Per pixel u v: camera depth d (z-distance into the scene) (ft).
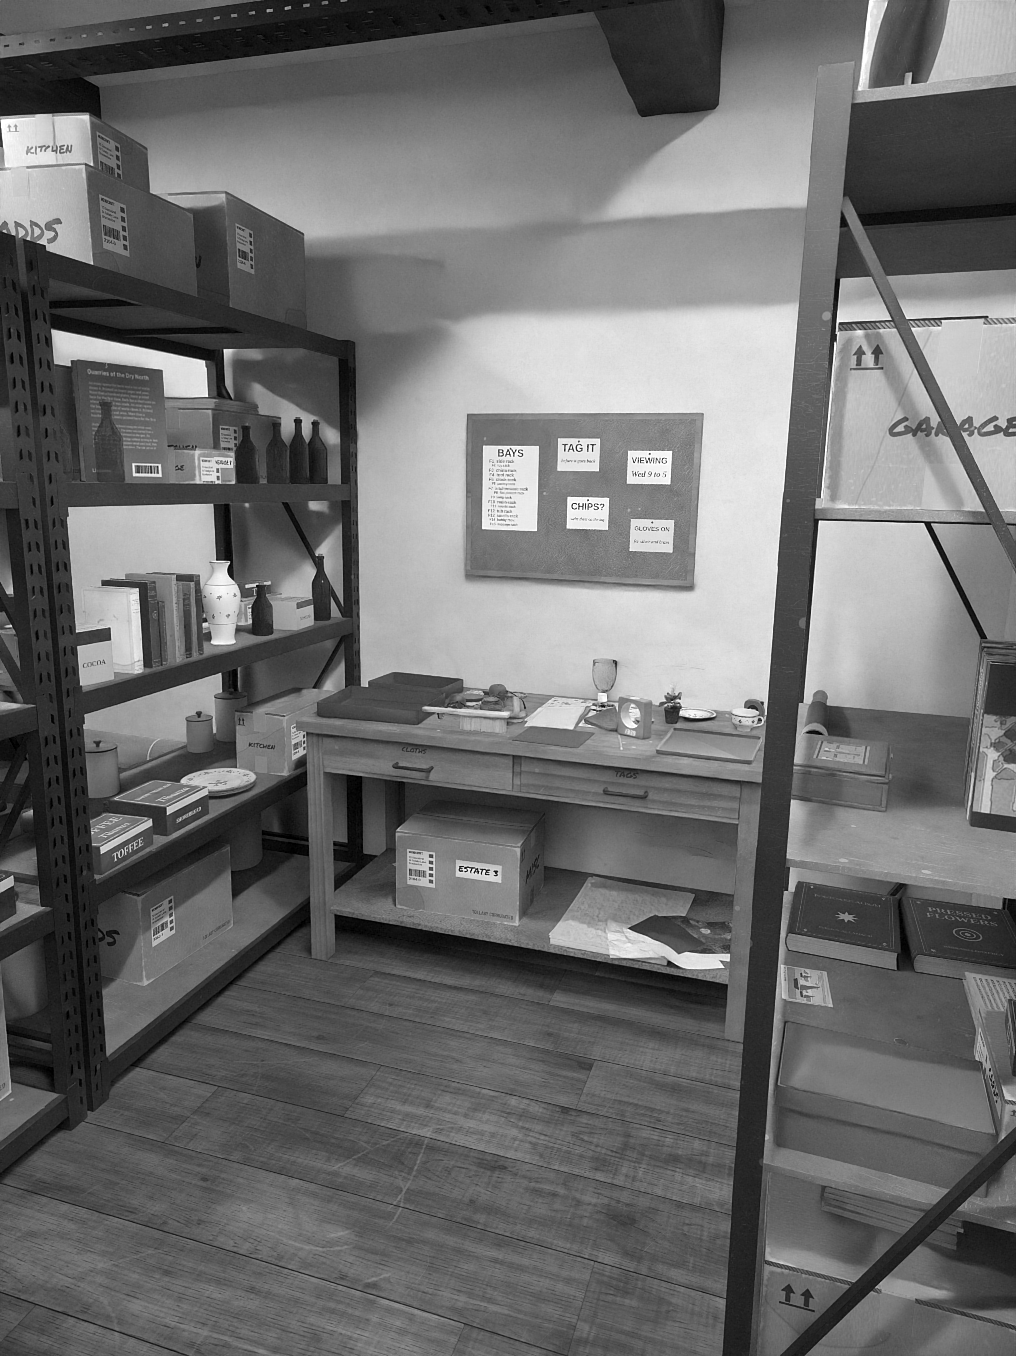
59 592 7.333
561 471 10.788
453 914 10.370
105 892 7.920
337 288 11.335
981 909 7.352
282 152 11.234
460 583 11.548
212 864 10.163
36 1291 6.297
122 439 8.285
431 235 10.860
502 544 11.173
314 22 7.522
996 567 9.678
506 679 11.594
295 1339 5.968
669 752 8.925
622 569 10.778
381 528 11.741
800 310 3.821
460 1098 8.250
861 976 6.594
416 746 9.675
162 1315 6.126
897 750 6.300
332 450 11.751
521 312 10.701
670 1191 7.236
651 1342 5.990
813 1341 4.725
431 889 10.386
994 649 5.169
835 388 4.156
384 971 10.324
